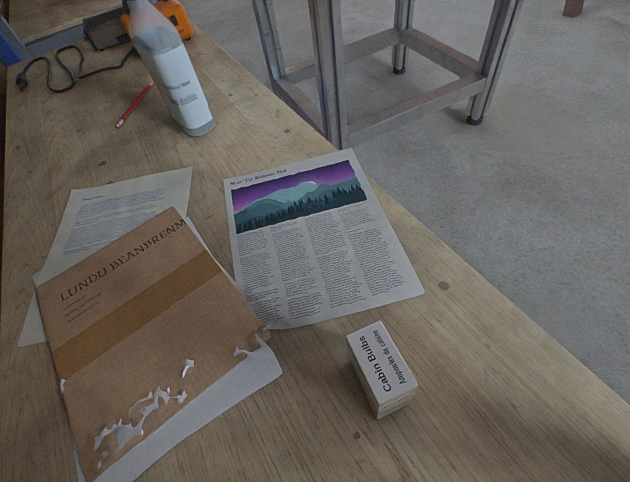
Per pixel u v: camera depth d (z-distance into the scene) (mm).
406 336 356
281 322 385
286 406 332
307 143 574
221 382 354
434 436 300
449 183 800
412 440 301
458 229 720
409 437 302
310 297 399
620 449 277
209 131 639
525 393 310
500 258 665
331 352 357
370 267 411
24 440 349
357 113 1021
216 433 327
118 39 864
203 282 429
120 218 527
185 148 618
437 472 285
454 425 303
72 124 734
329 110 670
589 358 539
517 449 286
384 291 390
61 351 399
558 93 941
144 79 815
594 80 953
